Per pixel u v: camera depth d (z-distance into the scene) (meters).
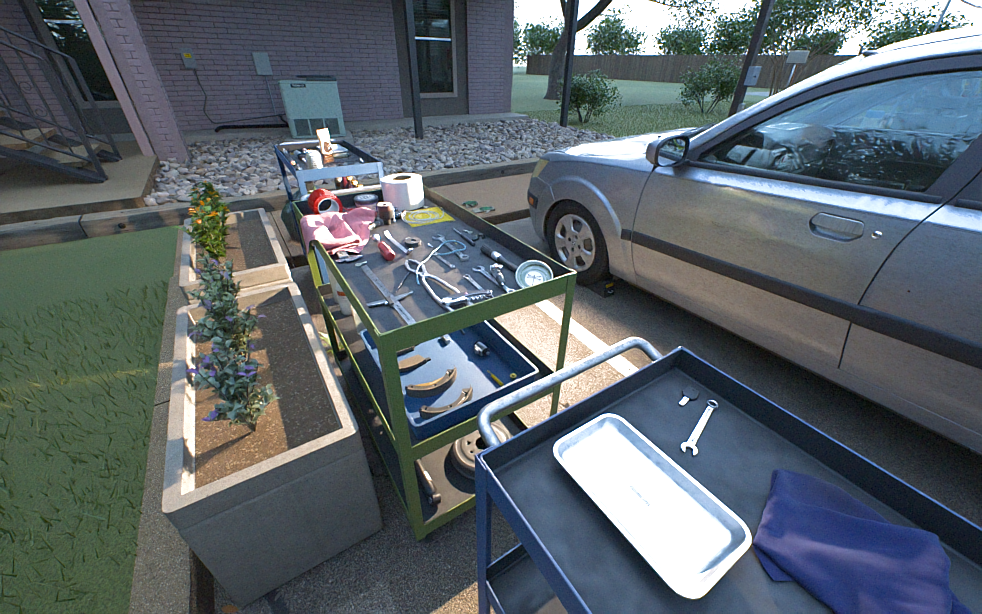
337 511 1.107
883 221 1.279
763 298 1.661
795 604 0.437
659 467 0.565
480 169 4.618
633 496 0.531
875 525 0.488
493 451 0.548
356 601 1.118
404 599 1.124
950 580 0.460
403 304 0.920
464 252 1.174
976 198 1.138
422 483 1.252
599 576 0.458
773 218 1.542
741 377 1.946
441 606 1.111
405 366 1.227
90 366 1.789
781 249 1.543
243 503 0.921
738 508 0.531
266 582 1.083
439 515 1.201
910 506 0.514
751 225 1.614
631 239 2.152
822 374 1.594
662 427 0.647
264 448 1.030
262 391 0.998
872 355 1.409
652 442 0.621
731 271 1.729
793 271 1.529
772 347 1.726
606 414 0.627
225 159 4.779
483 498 0.560
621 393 0.692
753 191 1.584
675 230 1.915
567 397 1.811
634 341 0.766
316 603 1.112
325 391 1.209
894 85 1.309
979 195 1.133
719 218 1.718
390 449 1.401
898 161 2.258
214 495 0.864
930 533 0.476
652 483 0.548
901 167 2.256
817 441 0.588
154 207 3.253
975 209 1.139
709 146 1.736
